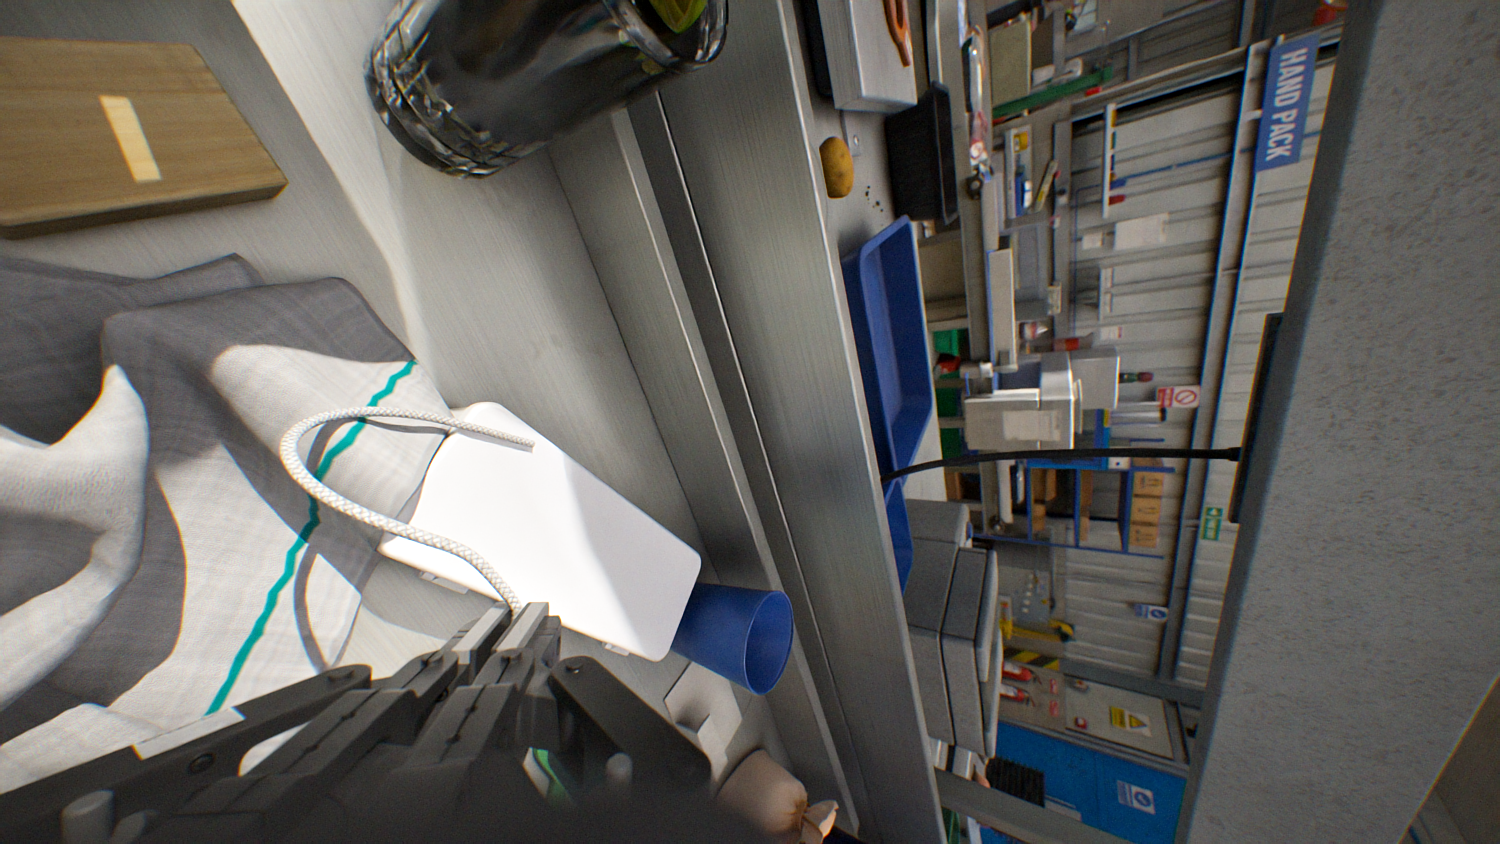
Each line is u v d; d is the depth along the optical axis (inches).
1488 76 6.27
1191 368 148.72
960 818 37.96
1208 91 119.79
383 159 8.51
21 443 4.75
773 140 10.41
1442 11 6.20
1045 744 198.70
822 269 11.32
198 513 6.60
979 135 80.85
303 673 7.45
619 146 10.26
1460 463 8.18
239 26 7.00
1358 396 8.39
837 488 14.55
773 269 11.95
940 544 24.49
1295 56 108.11
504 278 10.39
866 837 26.34
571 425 11.83
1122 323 151.33
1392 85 6.66
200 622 6.55
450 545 5.64
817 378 12.92
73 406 5.59
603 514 10.88
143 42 5.79
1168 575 184.35
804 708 18.64
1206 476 160.27
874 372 19.30
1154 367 152.42
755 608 12.72
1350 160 7.16
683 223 12.57
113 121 5.59
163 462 6.22
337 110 7.96
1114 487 176.98
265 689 7.12
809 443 14.20
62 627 5.03
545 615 6.48
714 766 15.12
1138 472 152.35
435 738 3.49
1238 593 11.12
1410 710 10.47
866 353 19.41
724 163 11.21
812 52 17.78
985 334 78.65
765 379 13.82
